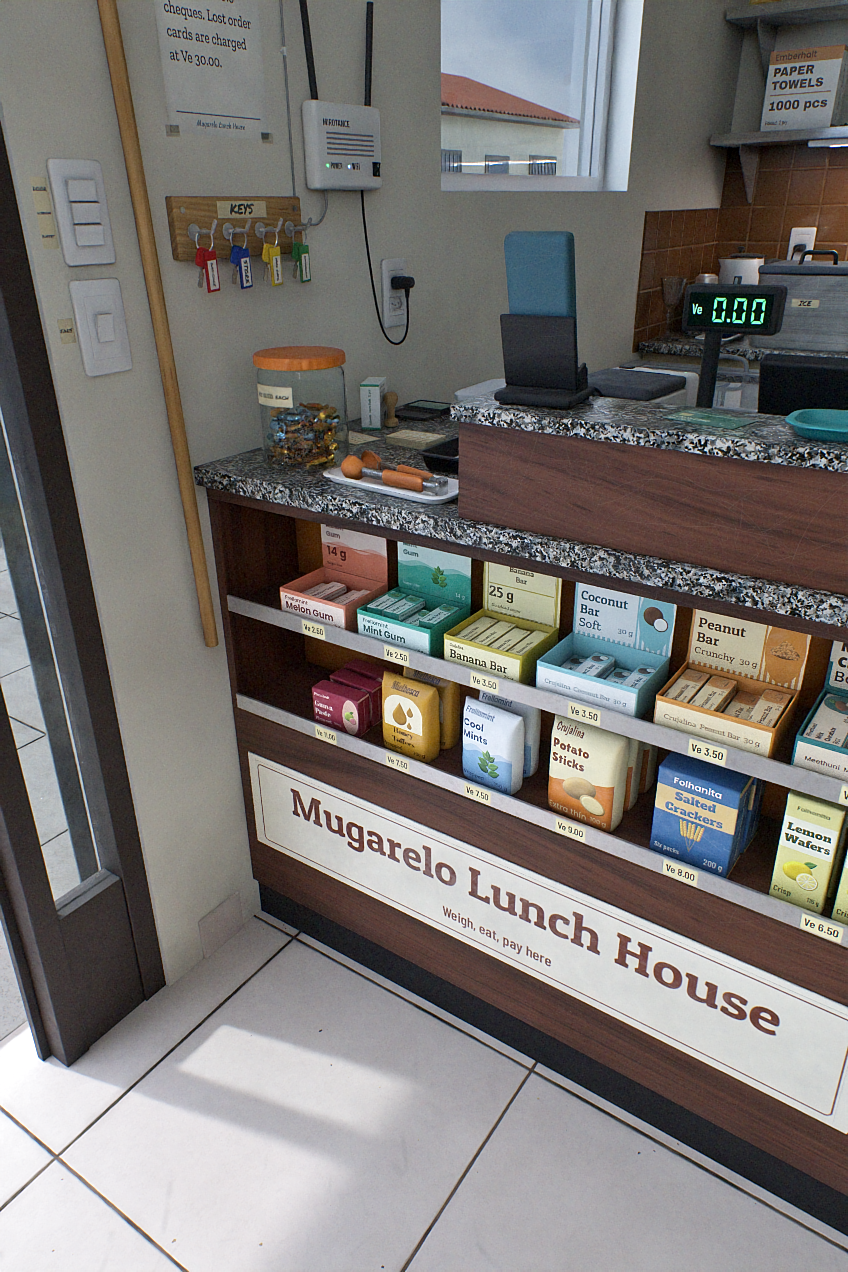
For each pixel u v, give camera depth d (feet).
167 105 3.914
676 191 8.737
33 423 3.772
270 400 4.235
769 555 3.036
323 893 5.336
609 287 8.018
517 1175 4.286
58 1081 4.774
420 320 5.798
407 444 4.807
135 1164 4.361
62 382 3.809
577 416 3.261
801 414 3.027
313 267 4.880
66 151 3.594
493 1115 4.561
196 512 4.423
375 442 4.917
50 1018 4.721
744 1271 3.915
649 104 7.793
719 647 3.719
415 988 5.223
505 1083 4.723
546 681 3.851
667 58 7.866
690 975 3.930
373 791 4.725
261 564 4.997
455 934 4.751
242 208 4.317
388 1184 4.253
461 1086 4.709
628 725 3.651
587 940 4.209
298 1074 4.784
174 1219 4.128
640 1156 4.367
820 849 3.423
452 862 4.552
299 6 4.390
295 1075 4.779
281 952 5.555
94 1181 4.292
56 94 3.511
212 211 4.177
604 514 3.329
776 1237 4.038
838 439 2.835
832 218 9.285
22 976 4.620
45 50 3.440
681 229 9.008
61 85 3.519
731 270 9.178
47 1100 4.676
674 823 3.764
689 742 3.516
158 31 3.801
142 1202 4.199
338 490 4.095
